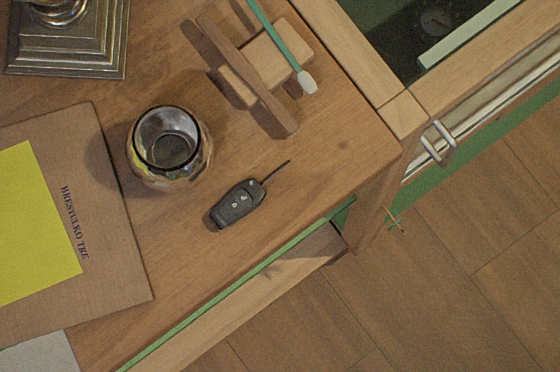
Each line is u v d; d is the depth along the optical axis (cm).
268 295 225.7
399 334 235.2
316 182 146.2
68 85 148.0
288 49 146.8
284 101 147.8
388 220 226.6
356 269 237.2
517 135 241.7
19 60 147.0
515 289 236.7
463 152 212.4
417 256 237.6
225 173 146.3
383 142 147.0
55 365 142.3
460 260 237.6
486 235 238.4
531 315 235.9
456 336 235.1
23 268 143.6
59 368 142.3
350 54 148.9
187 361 223.7
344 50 148.9
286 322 235.4
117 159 146.5
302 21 149.6
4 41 148.8
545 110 242.5
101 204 144.8
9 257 143.7
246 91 145.9
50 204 144.6
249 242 144.9
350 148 146.8
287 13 149.6
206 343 224.2
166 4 149.7
